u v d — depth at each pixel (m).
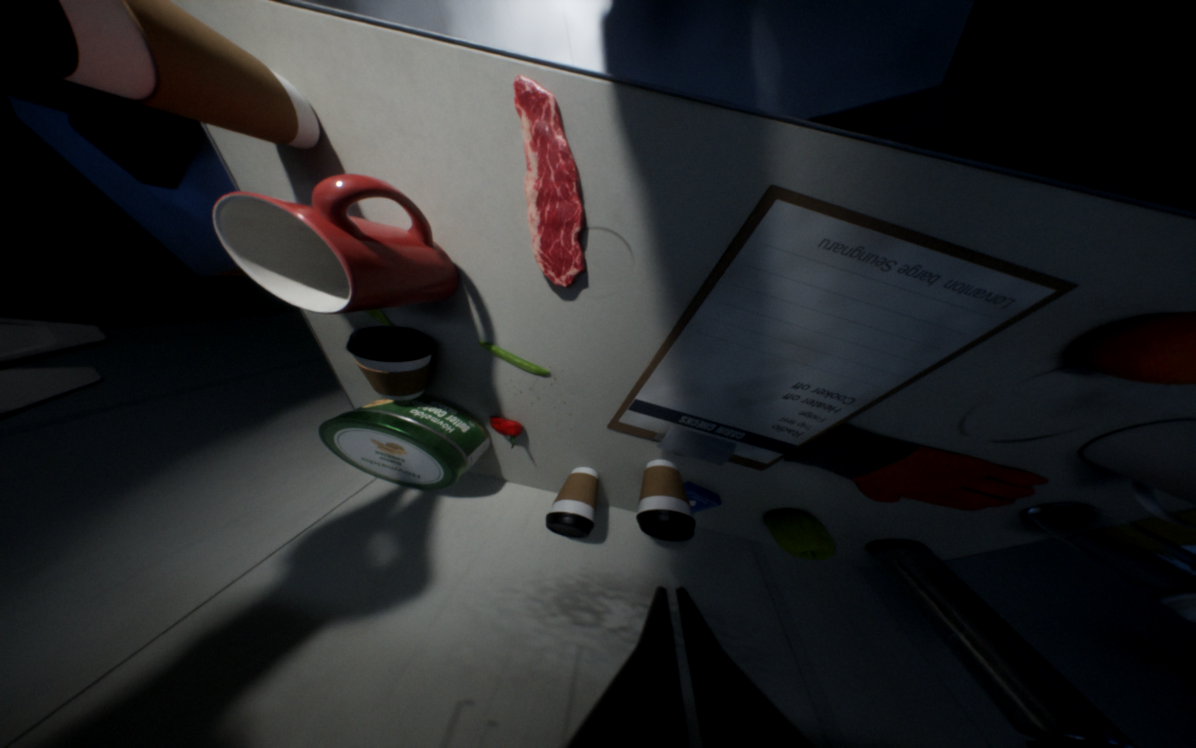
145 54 0.106
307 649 0.236
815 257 0.167
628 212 0.171
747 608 0.350
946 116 0.527
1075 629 0.431
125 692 0.198
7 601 0.224
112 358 0.518
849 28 0.150
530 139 0.149
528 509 0.414
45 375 0.121
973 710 0.302
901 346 0.195
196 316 0.719
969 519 0.321
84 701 0.191
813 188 0.149
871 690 0.298
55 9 0.088
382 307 0.177
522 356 0.264
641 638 0.053
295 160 0.182
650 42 0.164
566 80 0.137
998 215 0.145
